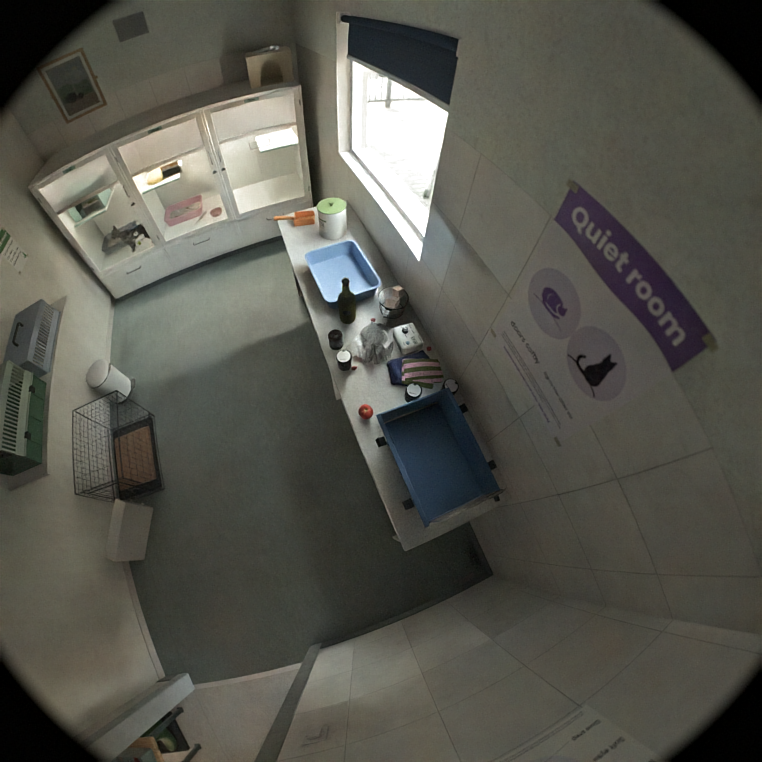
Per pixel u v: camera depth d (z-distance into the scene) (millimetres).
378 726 643
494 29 447
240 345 2474
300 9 1310
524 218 703
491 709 565
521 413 1034
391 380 1445
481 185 794
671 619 510
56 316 1343
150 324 2523
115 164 1529
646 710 315
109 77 1256
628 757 244
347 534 1941
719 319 342
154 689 1140
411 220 1459
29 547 925
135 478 1905
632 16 221
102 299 2384
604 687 444
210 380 2329
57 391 1541
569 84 396
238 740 1222
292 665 1531
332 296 1644
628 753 252
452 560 1898
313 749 575
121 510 1549
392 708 728
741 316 303
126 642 1245
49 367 1217
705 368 391
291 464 2111
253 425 2206
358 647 1391
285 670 1510
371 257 1788
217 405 2248
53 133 1321
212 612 1628
